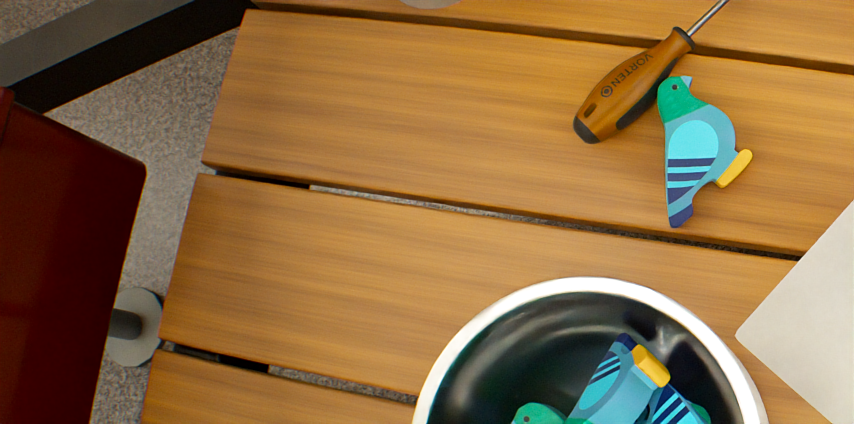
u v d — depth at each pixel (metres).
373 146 0.618
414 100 0.625
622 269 0.600
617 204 0.610
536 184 0.612
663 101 0.591
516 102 0.625
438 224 0.606
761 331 0.591
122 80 1.207
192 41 0.723
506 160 0.616
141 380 1.111
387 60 0.632
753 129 0.621
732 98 0.626
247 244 0.602
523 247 0.603
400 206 0.609
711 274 0.600
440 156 0.617
